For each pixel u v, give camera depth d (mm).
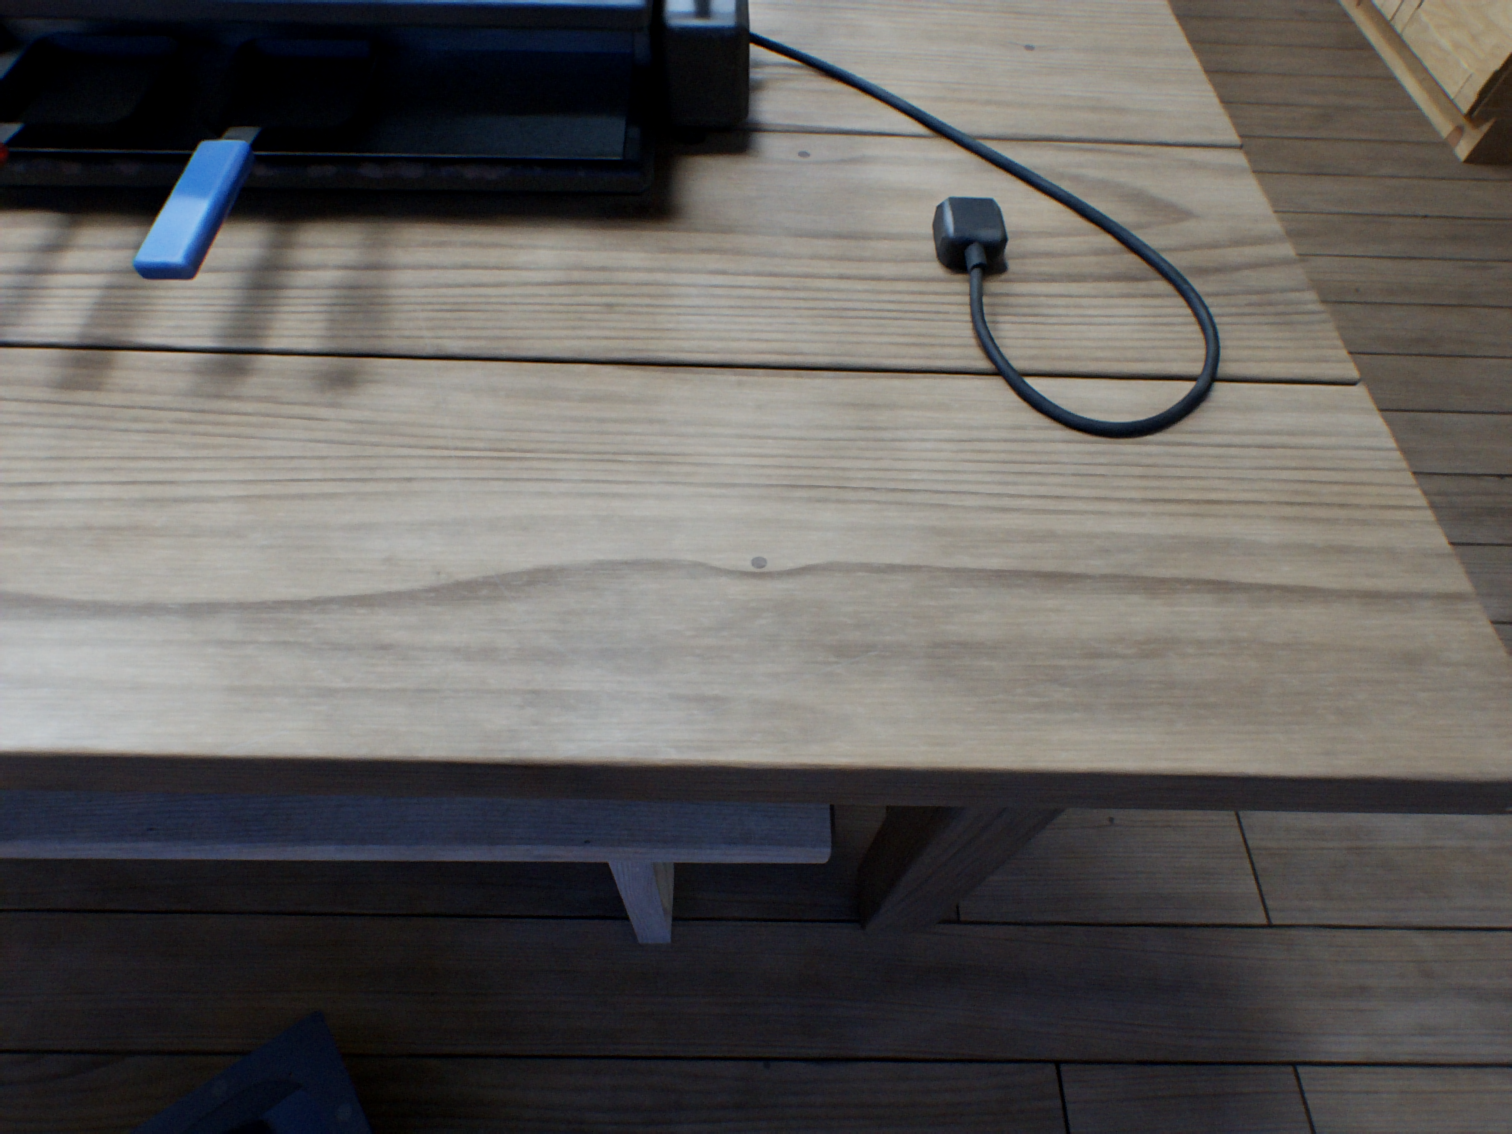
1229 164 531
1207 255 481
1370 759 319
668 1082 899
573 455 387
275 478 374
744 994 947
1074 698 329
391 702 319
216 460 378
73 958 945
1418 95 2026
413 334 426
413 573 350
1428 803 338
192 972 942
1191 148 540
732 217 486
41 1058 893
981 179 514
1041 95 568
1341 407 419
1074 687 331
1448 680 338
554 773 315
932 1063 917
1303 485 391
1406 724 327
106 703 315
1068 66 590
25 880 988
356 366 413
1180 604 354
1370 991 970
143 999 926
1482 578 1286
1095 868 1035
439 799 601
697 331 434
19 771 318
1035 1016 945
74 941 955
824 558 360
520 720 317
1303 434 408
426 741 311
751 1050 918
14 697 315
